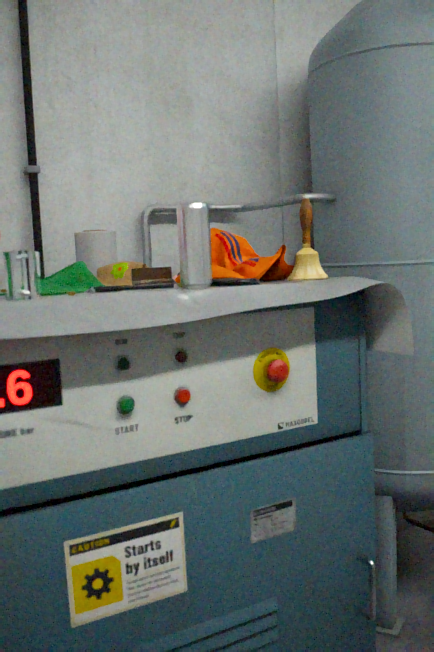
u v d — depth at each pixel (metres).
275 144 1.990
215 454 1.090
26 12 1.546
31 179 1.584
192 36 1.823
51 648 0.947
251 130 1.943
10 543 0.906
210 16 1.847
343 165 1.656
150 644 1.029
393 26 1.545
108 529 0.981
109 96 1.712
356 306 1.226
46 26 1.615
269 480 1.128
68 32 1.645
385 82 1.564
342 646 1.247
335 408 1.217
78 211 1.692
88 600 0.971
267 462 1.123
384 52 1.556
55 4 1.622
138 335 1.004
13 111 1.590
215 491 1.074
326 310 1.189
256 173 1.962
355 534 1.242
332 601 1.224
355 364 1.235
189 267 1.088
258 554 1.127
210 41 1.852
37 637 0.935
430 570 2.067
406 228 1.590
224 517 1.086
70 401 0.956
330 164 1.695
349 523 1.232
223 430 1.094
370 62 1.574
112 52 1.708
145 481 1.756
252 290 1.083
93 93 1.690
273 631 1.154
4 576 0.905
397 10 1.573
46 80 1.626
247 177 1.947
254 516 1.117
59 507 0.941
